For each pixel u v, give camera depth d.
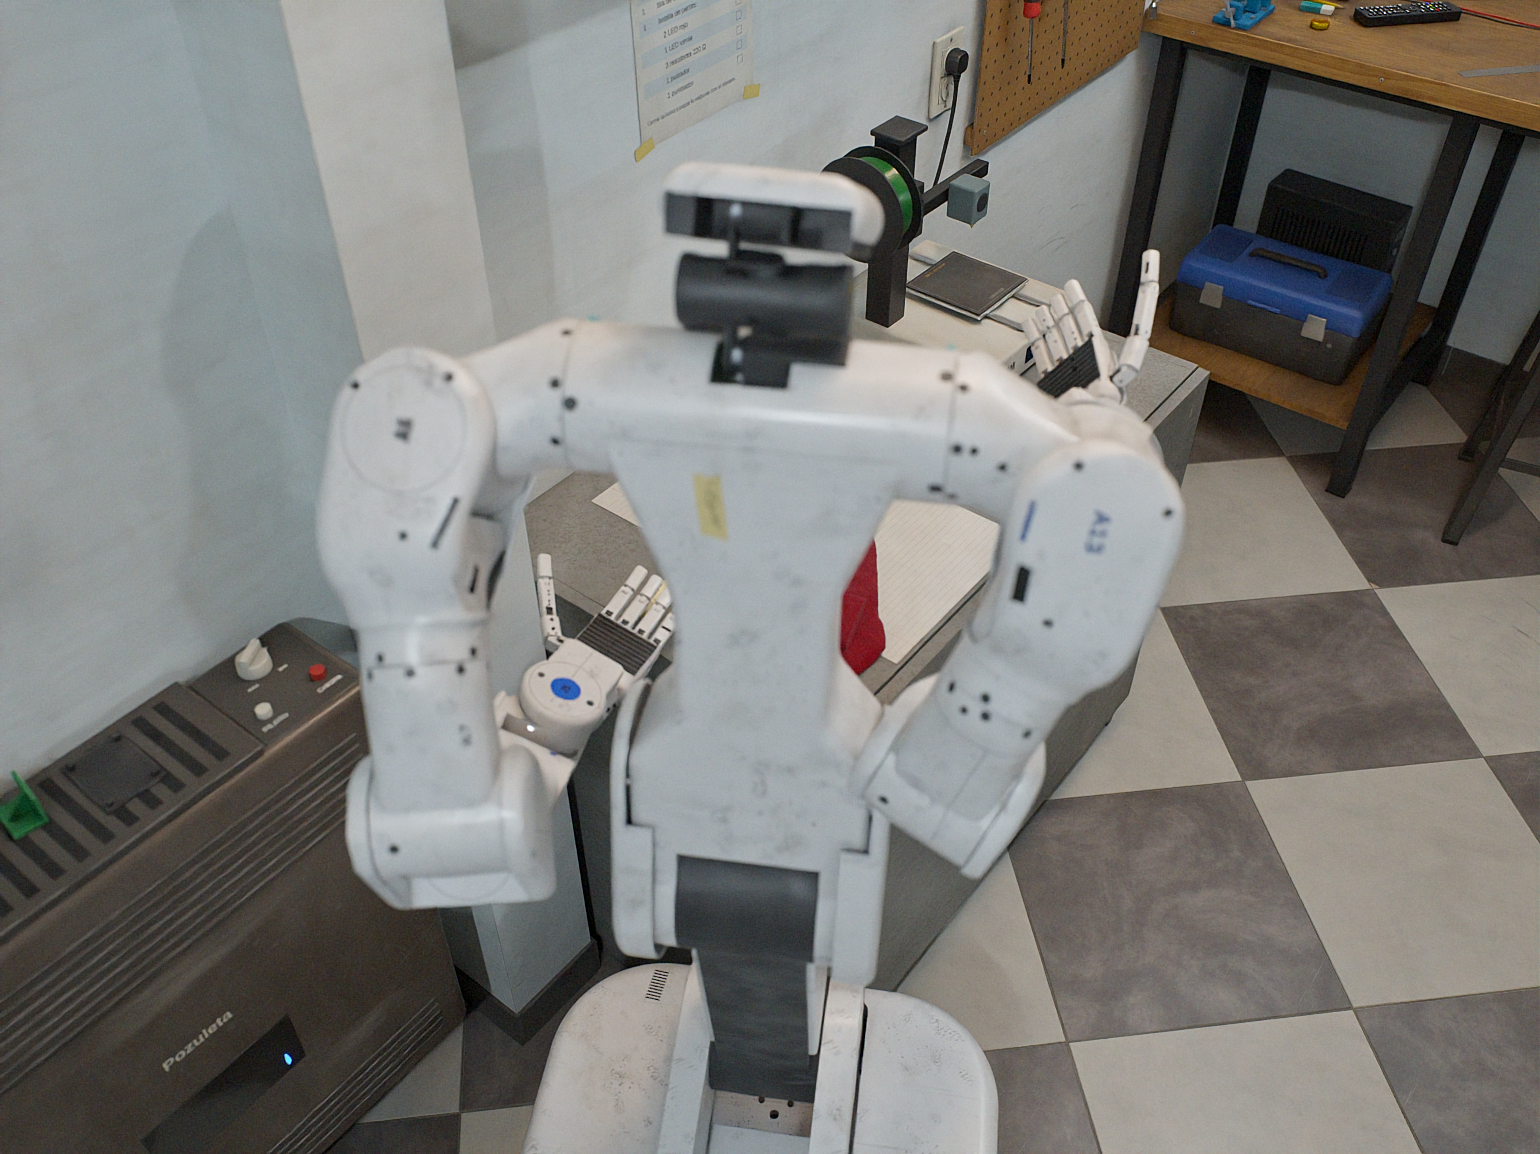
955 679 0.954
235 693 1.363
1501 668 2.551
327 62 1.064
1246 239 3.019
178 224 1.187
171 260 1.196
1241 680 2.529
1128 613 0.867
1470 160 2.980
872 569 1.615
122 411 1.219
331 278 1.176
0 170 1.050
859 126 1.976
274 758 1.312
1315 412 2.854
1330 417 2.839
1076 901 2.174
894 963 1.916
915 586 1.608
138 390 1.223
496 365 0.897
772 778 1.046
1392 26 2.502
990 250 2.491
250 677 1.372
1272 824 2.285
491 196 1.464
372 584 0.892
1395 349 2.675
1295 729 2.440
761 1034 1.369
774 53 1.749
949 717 0.955
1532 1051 1.984
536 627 1.595
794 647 0.970
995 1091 1.551
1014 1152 1.875
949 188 1.876
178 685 1.356
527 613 1.570
